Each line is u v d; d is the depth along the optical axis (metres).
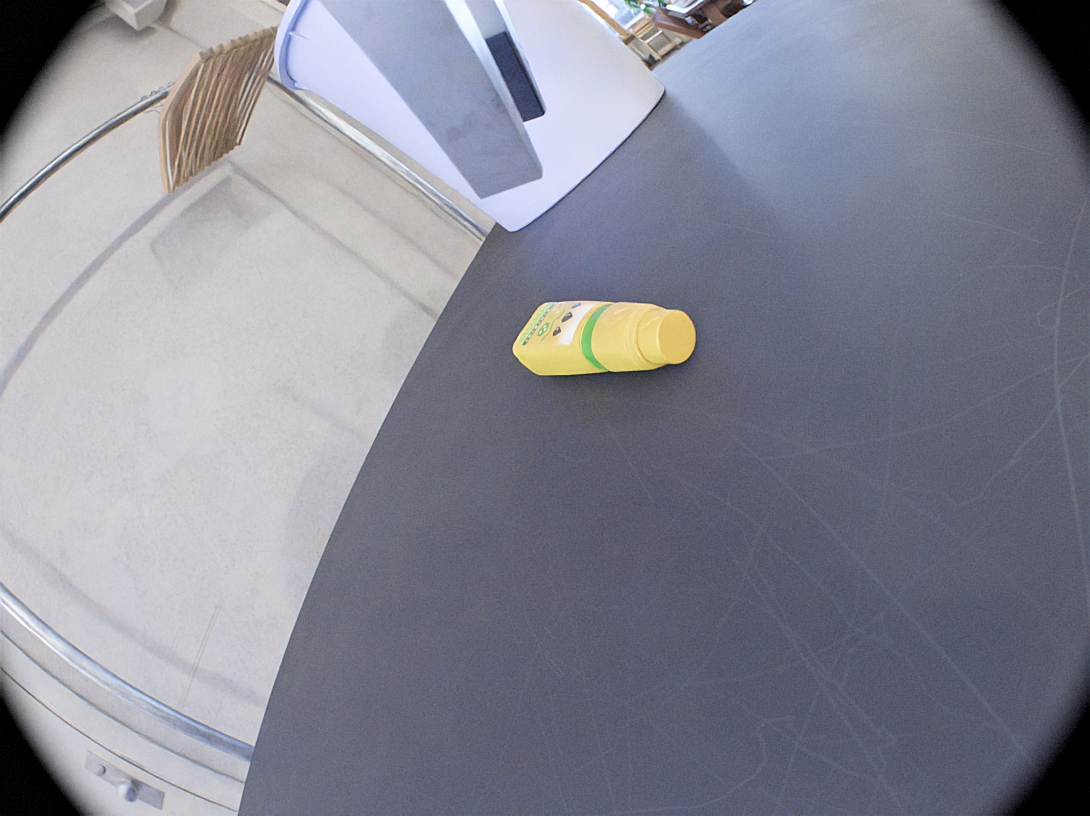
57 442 0.594
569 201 0.455
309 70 0.392
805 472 0.101
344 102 0.440
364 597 0.271
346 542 0.374
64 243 0.661
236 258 1.061
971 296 0.080
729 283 0.167
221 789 0.563
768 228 0.165
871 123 0.142
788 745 0.066
